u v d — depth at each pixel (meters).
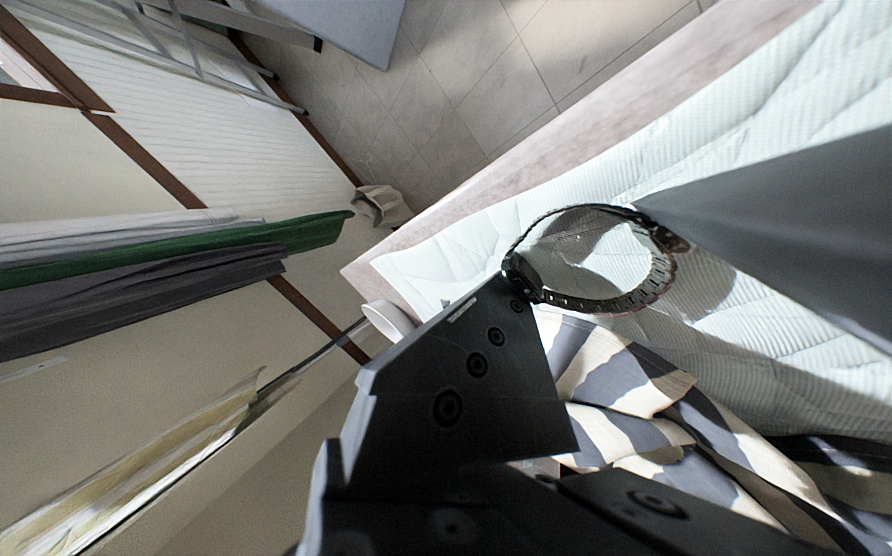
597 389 0.109
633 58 0.491
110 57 0.758
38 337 0.407
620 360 0.101
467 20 0.608
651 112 0.054
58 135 0.610
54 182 0.575
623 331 0.100
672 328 0.086
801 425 0.082
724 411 0.082
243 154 0.947
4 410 0.428
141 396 0.541
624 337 0.098
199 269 0.419
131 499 0.235
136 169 0.693
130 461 0.278
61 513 0.238
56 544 0.206
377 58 0.757
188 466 0.232
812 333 0.063
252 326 0.742
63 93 0.626
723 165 0.052
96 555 0.435
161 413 0.551
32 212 0.535
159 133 0.771
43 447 0.440
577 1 0.484
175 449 0.299
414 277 0.186
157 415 0.546
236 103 1.016
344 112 1.089
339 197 1.226
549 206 0.082
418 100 0.834
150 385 0.556
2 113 0.560
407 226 0.145
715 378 0.089
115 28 0.801
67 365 0.490
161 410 0.553
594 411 0.099
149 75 0.818
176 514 0.512
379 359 0.053
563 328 0.113
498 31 0.586
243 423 0.340
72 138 0.626
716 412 0.082
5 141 0.547
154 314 0.564
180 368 0.600
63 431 0.460
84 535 0.194
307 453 0.569
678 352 0.091
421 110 0.853
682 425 0.102
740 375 0.083
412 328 0.268
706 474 0.093
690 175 0.056
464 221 0.111
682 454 0.100
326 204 1.146
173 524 0.504
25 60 0.602
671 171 0.058
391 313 0.252
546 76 0.590
